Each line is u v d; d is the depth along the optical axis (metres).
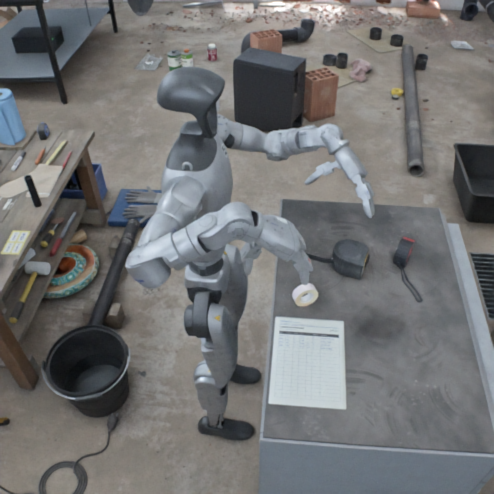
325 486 1.028
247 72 3.033
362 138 3.196
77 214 2.489
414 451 0.873
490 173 2.824
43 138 2.300
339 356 1.018
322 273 1.183
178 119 3.414
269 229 0.883
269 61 2.971
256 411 1.875
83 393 1.666
